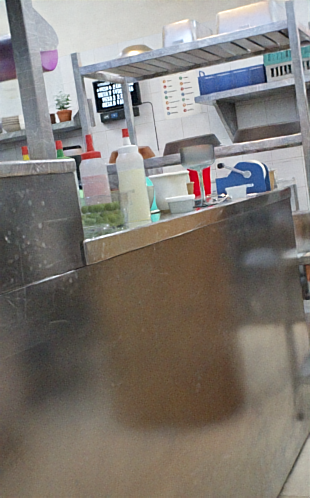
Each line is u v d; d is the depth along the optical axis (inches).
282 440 79.92
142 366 47.80
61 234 39.70
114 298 44.95
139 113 194.02
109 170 107.49
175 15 187.95
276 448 77.24
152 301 50.37
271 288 81.95
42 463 35.82
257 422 71.52
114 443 43.08
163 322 51.83
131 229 47.79
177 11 187.57
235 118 185.43
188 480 53.33
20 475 34.02
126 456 44.38
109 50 196.96
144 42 192.52
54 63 44.32
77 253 41.15
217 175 189.84
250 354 71.55
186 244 57.76
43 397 36.47
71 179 41.34
